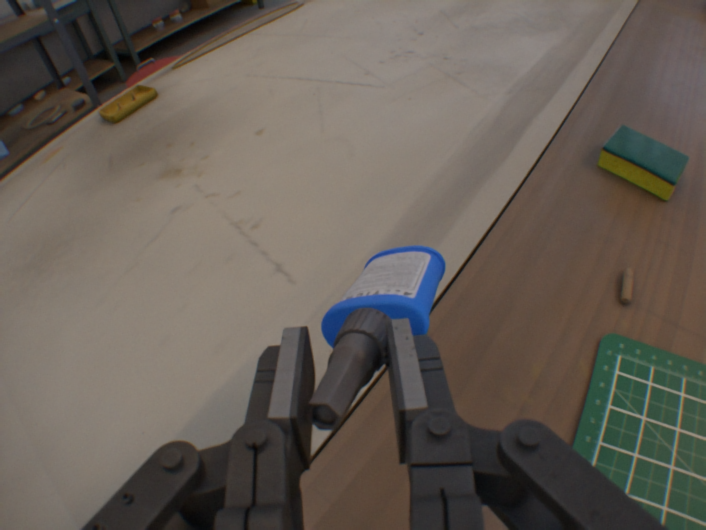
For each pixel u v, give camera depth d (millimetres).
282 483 76
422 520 62
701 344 240
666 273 283
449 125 443
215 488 80
